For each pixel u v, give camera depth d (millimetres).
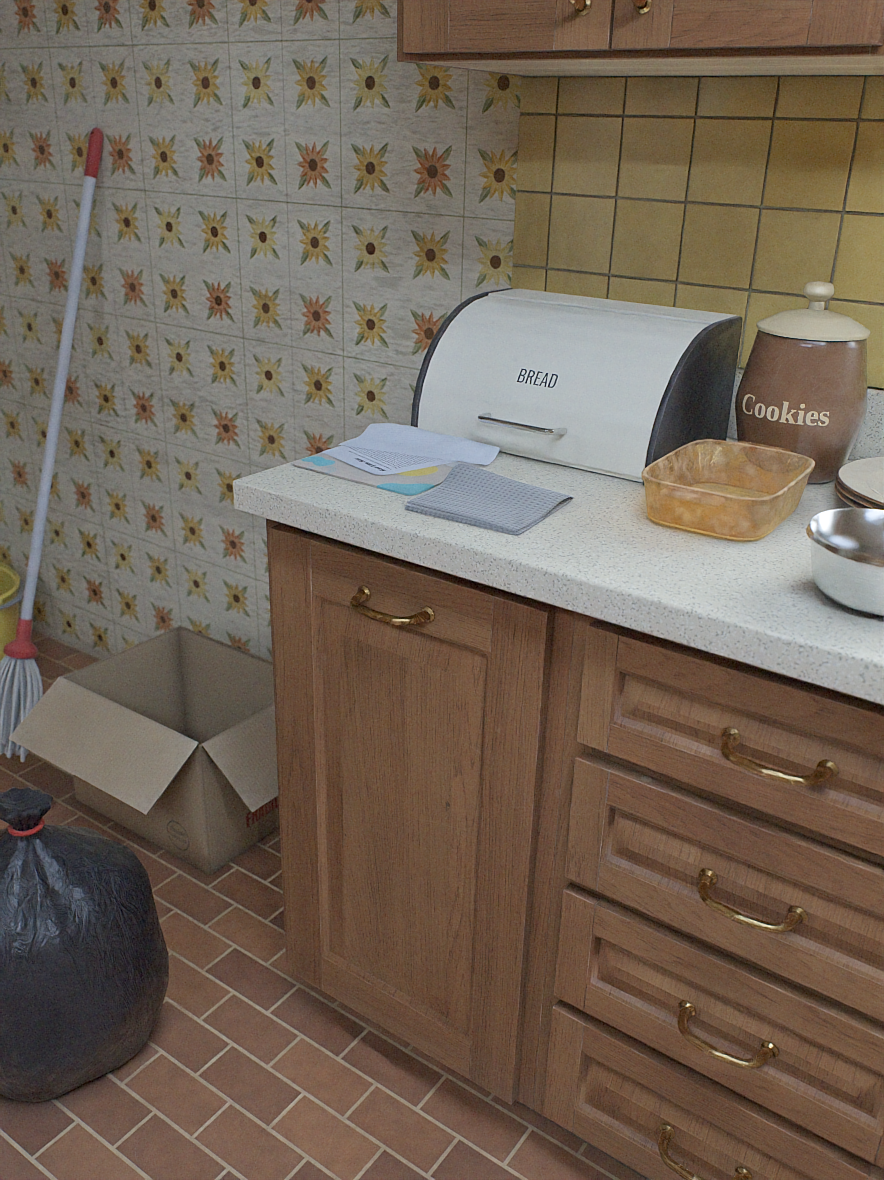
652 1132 1268
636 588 1010
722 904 1047
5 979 1379
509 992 1334
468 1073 1437
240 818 2010
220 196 2001
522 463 1386
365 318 1889
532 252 1642
